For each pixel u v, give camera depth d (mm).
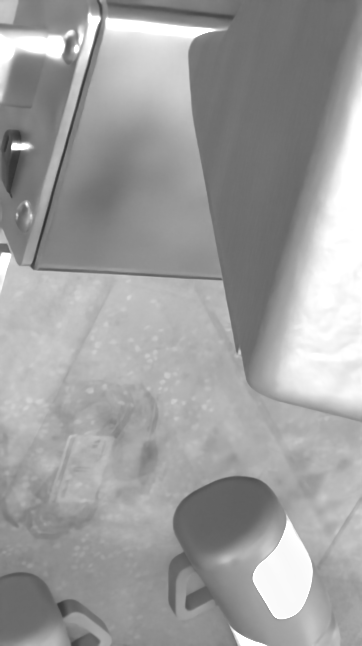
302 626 357
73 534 1674
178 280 1539
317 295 56
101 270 289
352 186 55
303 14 66
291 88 64
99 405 1594
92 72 267
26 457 1604
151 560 1724
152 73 270
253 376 57
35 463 1611
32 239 282
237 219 71
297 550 348
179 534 343
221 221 77
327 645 366
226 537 337
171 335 1572
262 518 338
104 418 1604
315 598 356
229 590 342
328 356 56
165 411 1620
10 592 341
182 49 269
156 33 266
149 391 1601
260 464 1693
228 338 1593
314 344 56
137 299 1538
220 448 1666
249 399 1642
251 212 67
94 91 269
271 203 62
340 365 56
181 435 1643
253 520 338
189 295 1552
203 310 1566
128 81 270
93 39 264
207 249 292
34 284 1498
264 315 57
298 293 56
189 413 1630
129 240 287
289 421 1672
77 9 266
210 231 290
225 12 271
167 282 1537
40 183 278
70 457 1619
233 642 1826
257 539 336
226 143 84
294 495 1730
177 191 284
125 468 1646
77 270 287
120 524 1685
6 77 278
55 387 1567
